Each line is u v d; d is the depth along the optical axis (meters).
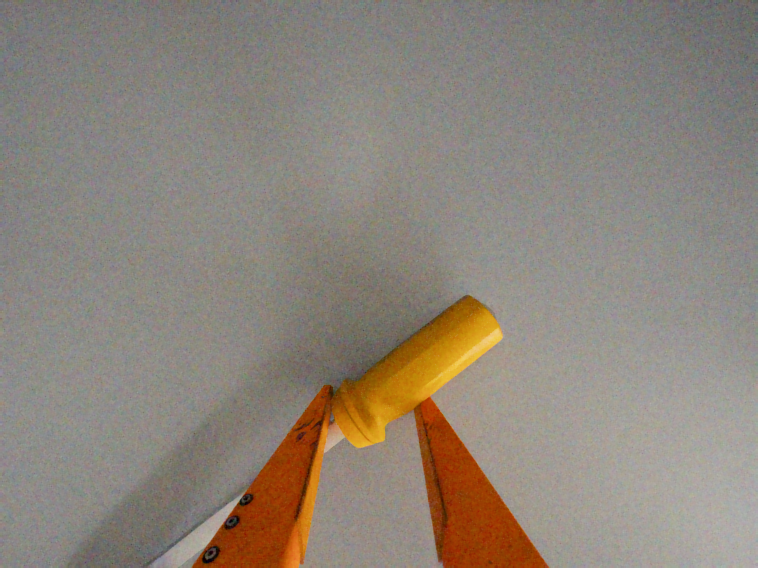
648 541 0.168
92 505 0.159
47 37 0.211
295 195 0.197
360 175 0.202
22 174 0.191
